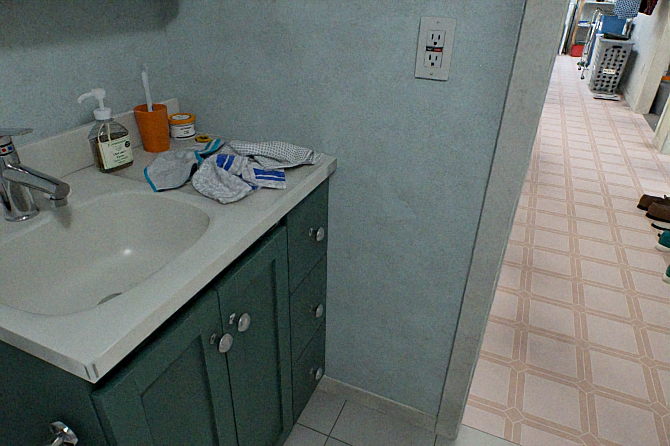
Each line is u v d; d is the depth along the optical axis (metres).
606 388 1.512
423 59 0.878
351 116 1.000
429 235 1.057
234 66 1.063
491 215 0.961
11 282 0.710
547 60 0.789
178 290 0.605
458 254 1.049
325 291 1.237
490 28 0.812
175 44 1.102
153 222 0.882
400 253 1.113
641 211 2.686
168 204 0.851
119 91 1.014
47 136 0.872
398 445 1.308
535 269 2.119
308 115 1.042
